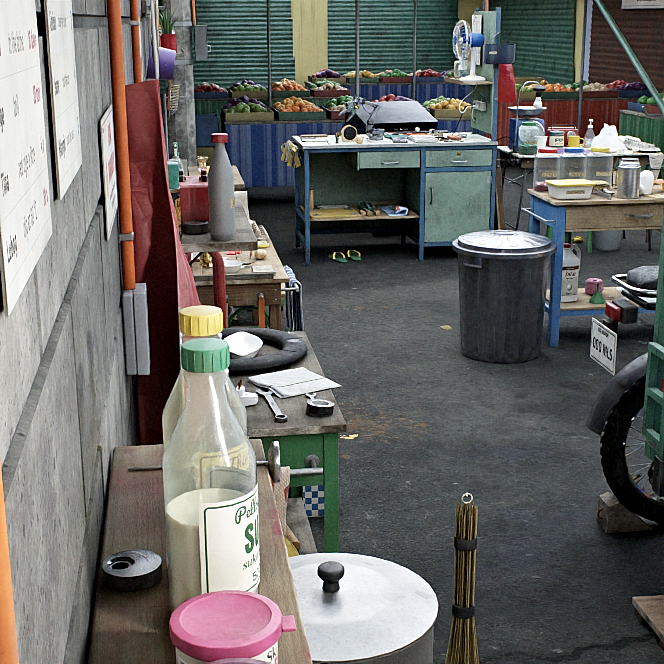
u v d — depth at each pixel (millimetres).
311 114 9698
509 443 4359
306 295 6698
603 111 12199
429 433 4468
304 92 12497
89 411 996
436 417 4646
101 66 1421
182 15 7142
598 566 3381
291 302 4607
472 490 3928
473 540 2062
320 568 1610
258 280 4368
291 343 2757
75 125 926
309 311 6333
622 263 7525
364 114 8653
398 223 8167
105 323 1286
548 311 5641
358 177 8033
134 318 1654
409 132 8350
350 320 6141
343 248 8057
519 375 5185
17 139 570
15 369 561
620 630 3028
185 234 2218
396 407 4768
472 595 2100
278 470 1183
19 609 538
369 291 6789
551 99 12084
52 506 690
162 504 1106
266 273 4366
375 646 1510
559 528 3633
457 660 2144
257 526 863
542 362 5379
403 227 8134
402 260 7650
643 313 6257
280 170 9767
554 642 2972
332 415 2342
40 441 643
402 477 4042
